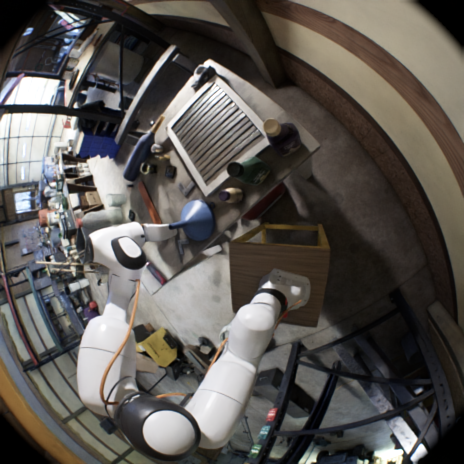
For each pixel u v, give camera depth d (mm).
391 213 922
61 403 1947
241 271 775
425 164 412
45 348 2934
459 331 338
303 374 1460
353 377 668
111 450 1683
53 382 2319
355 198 1032
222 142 530
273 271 699
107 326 226
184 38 1270
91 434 1781
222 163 542
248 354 368
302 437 506
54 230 3332
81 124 1446
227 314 1713
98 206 2357
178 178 653
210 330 1883
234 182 558
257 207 1099
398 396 348
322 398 849
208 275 1712
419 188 554
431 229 600
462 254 334
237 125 496
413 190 629
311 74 713
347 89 570
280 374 1522
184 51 1317
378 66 276
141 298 2429
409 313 691
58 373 2739
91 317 3737
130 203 825
